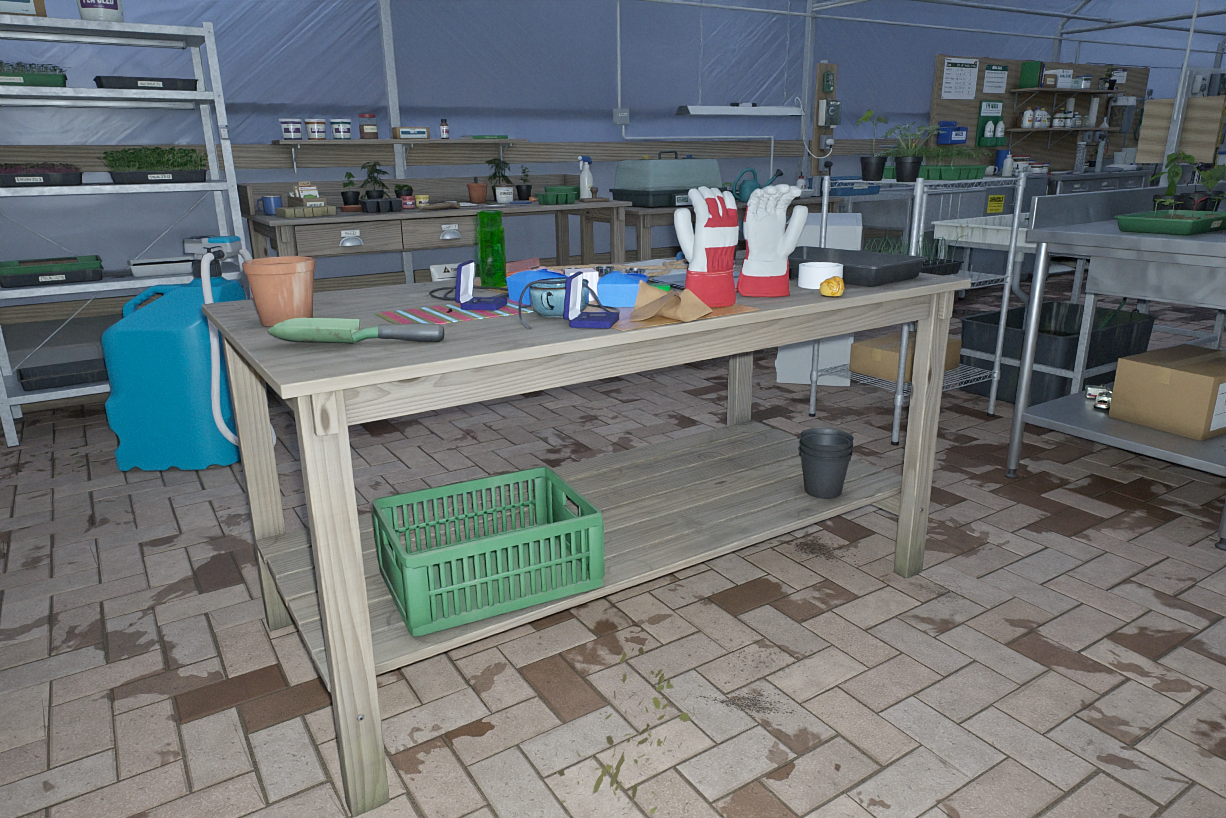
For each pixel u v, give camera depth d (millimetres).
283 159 4028
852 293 1826
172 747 1623
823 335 1811
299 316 1566
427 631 1523
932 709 1697
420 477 2942
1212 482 2799
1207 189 3171
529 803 1468
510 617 1588
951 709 1697
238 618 2064
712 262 1637
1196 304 2320
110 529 2570
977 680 1787
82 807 1480
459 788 1504
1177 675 1798
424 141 4207
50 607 2139
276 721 1691
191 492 2846
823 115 5117
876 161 3169
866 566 2271
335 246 3553
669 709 1705
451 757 1581
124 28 3181
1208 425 2490
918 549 2196
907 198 5516
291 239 3456
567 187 4456
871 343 3435
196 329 2887
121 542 2481
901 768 1538
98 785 1530
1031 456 3061
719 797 1479
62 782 1540
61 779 1547
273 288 1525
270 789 1512
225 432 2990
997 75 6714
